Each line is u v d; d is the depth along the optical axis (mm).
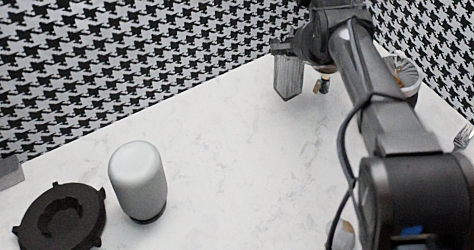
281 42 827
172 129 876
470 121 915
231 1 884
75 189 735
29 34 678
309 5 744
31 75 719
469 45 853
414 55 993
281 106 930
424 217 333
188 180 795
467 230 343
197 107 919
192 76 939
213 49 931
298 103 938
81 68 767
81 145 841
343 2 654
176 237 719
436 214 334
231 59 981
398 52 757
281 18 1003
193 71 933
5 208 744
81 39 736
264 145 856
